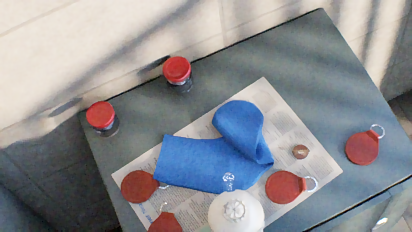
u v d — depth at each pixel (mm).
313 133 916
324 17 1011
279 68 975
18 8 725
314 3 1008
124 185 909
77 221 1368
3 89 847
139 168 922
